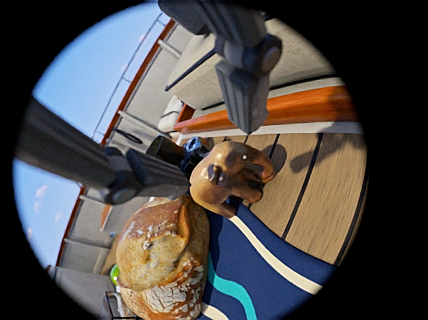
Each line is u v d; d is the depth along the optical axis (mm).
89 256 2627
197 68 247
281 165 175
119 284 178
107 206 1970
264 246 152
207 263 197
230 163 136
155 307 151
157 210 208
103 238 2703
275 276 131
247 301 140
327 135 143
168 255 170
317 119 154
